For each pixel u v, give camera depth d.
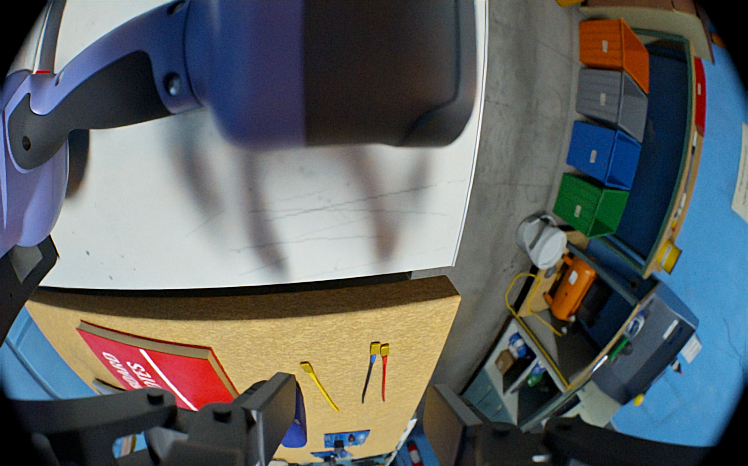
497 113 0.937
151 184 0.089
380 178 0.117
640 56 0.545
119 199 0.085
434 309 0.161
